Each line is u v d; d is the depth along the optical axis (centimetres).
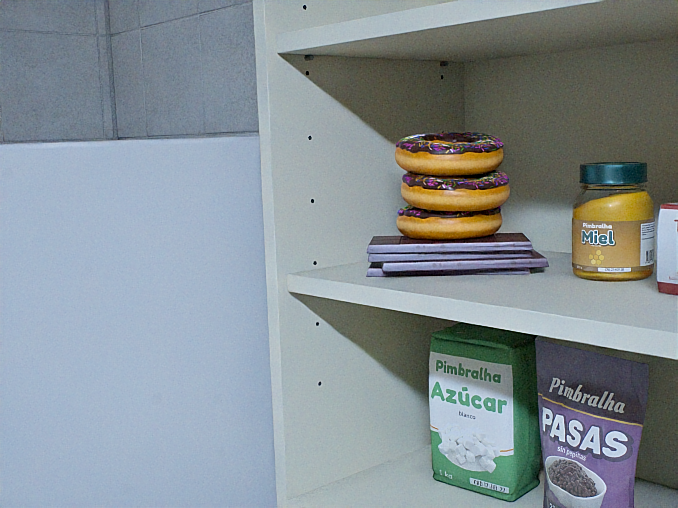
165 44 154.5
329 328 89.9
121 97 168.9
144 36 159.7
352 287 78.1
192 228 84.5
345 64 88.5
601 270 74.1
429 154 78.3
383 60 92.1
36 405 75.2
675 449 86.5
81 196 76.5
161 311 82.9
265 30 81.4
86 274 77.4
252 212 89.2
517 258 79.2
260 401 91.9
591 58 88.4
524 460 85.0
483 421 85.2
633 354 88.8
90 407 78.7
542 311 63.2
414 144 79.5
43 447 75.9
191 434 86.3
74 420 77.7
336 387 91.2
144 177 80.5
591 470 73.7
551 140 93.1
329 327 89.8
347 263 90.9
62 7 162.4
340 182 89.3
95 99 168.3
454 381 87.1
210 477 88.3
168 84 155.3
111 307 79.3
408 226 82.1
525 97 95.0
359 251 91.9
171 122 156.1
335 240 89.5
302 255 86.6
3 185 71.8
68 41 163.7
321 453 90.5
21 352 73.9
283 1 82.6
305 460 89.0
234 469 90.2
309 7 84.8
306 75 85.2
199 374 86.4
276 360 86.3
